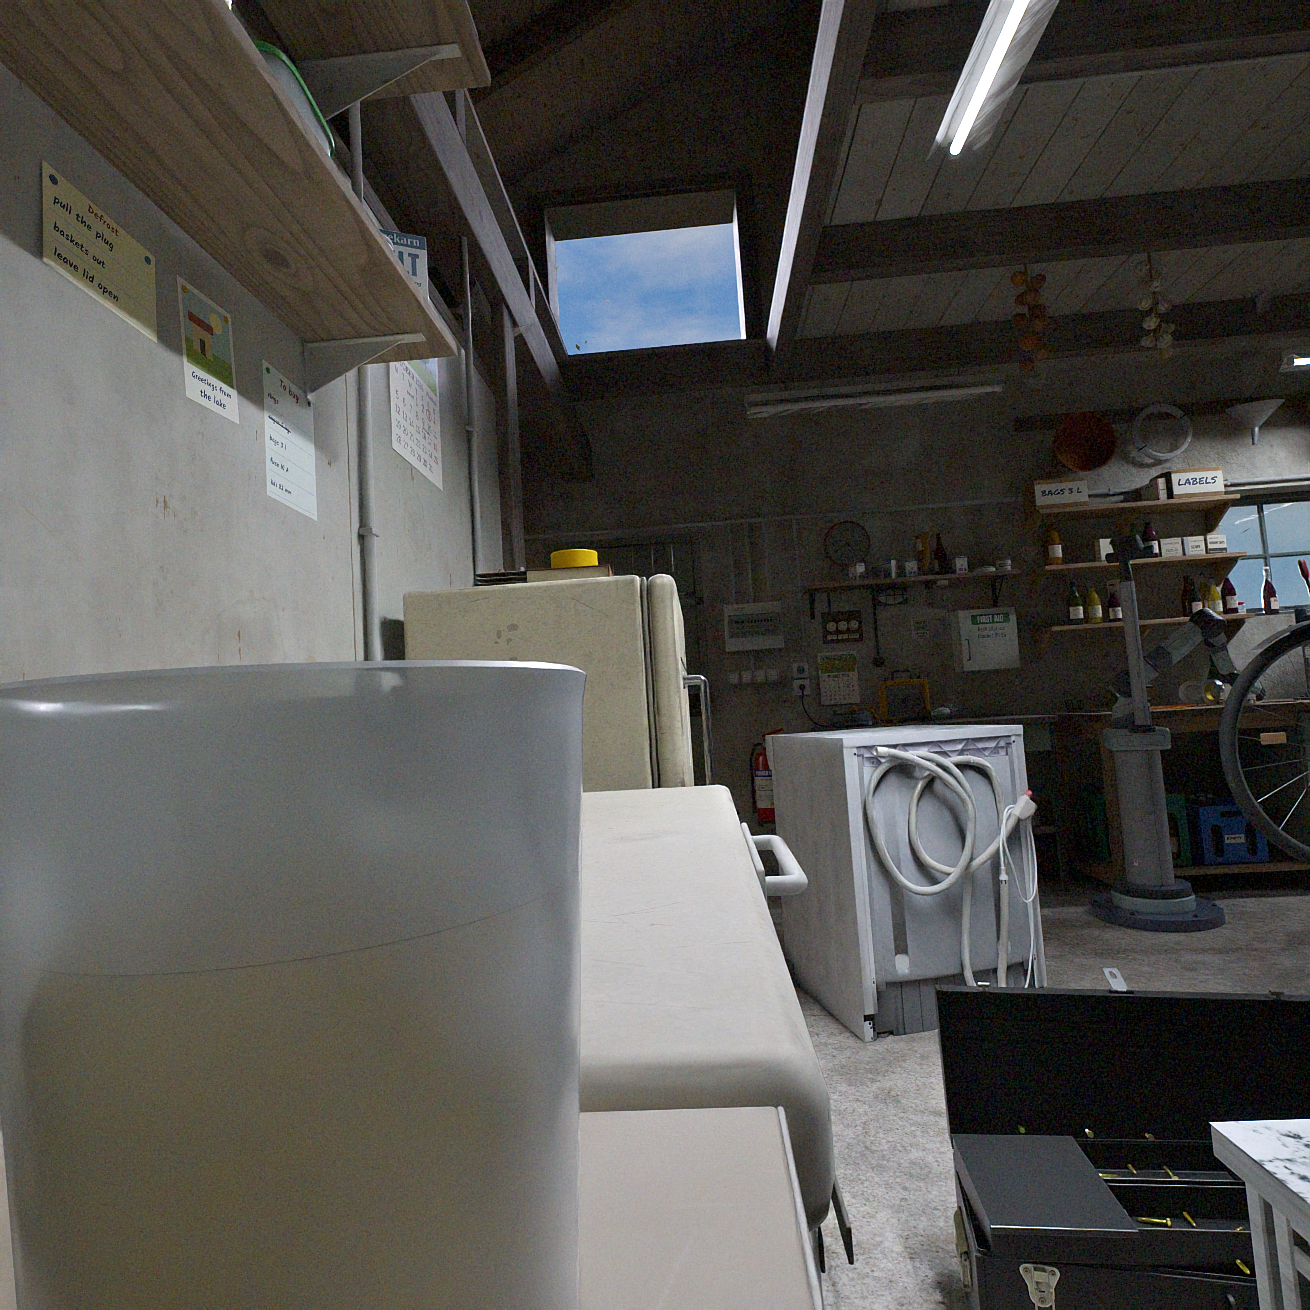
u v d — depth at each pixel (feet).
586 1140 0.722
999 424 14.077
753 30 15.185
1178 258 10.507
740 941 1.307
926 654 13.869
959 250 9.154
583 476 14.155
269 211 2.959
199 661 2.985
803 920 8.562
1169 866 10.372
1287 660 13.450
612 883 1.825
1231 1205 3.531
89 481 2.498
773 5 14.894
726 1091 0.850
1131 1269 3.291
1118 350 11.911
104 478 2.563
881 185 8.631
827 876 7.863
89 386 2.525
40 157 2.390
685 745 4.580
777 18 14.923
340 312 3.700
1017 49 5.771
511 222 8.858
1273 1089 4.085
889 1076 6.541
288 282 3.429
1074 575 13.795
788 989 1.113
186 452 2.993
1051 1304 3.345
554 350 11.992
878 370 12.084
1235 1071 4.145
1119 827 11.441
